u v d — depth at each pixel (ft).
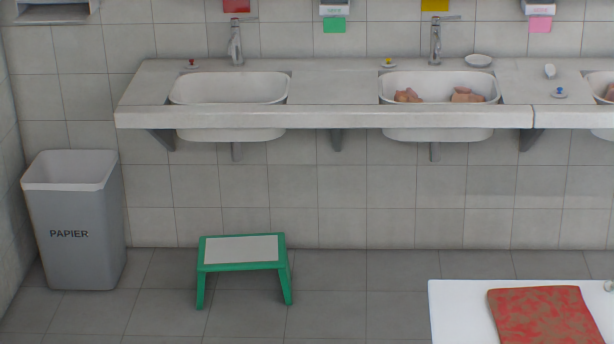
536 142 11.872
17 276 12.143
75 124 12.126
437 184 12.248
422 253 12.661
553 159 11.974
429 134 10.375
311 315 11.512
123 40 11.523
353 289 11.971
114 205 11.920
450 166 12.109
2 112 11.629
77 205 11.424
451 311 6.869
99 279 12.003
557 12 11.030
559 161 11.983
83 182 12.283
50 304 11.853
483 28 11.183
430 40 11.044
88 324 11.465
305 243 12.809
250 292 11.978
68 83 11.848
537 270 12.216
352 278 12.189
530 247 12.636
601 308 6.836
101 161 12.128
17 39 11.594
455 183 12.226
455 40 11.278
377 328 11.244
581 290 7.044
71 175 12.247
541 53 11.291
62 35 11.535
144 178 12.459
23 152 12.361
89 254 11.803
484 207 12.375
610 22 11.048
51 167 12.210
